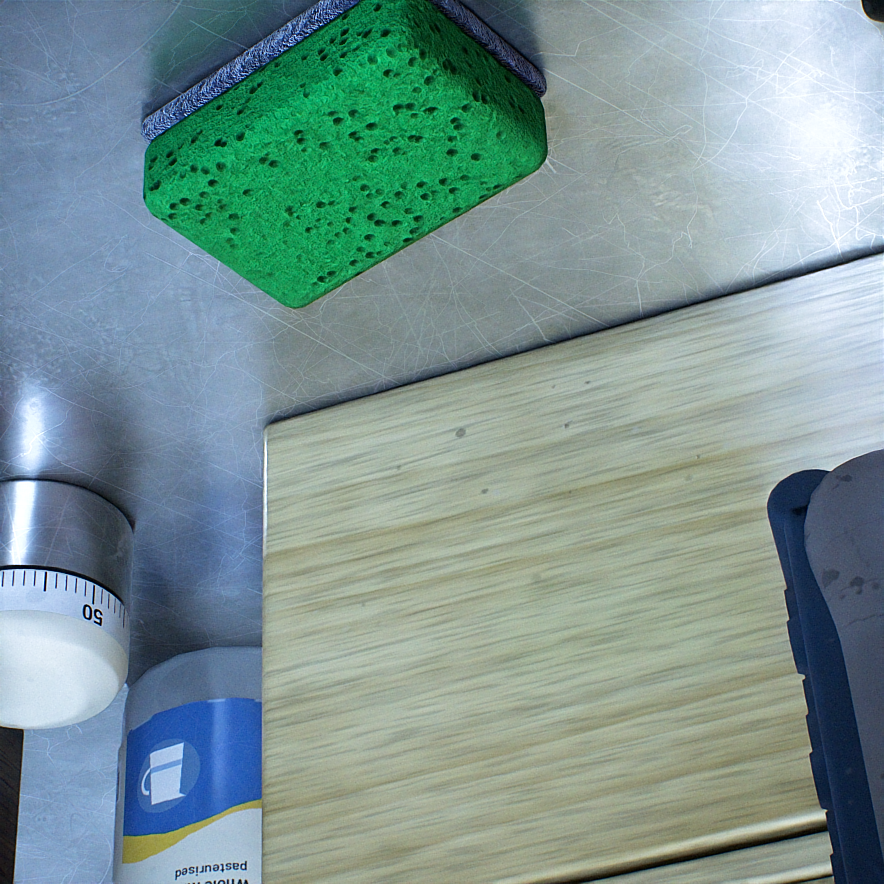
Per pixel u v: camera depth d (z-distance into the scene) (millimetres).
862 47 612
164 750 811
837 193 657
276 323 693
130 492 758
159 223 655
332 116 579
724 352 678
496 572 667
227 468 750
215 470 751
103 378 710
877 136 640
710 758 610
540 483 677
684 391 676
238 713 812
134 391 716
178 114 612
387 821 636
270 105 583
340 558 690
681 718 619
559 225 663
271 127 583
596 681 635
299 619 684
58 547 734
